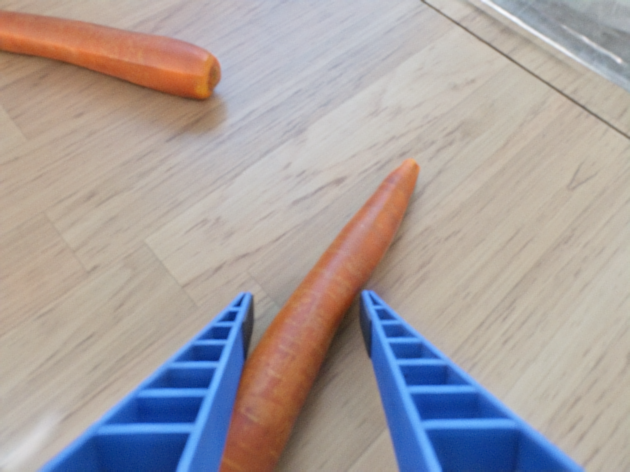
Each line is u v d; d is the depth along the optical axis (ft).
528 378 0.556
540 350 0.574
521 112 0.771
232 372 0.410
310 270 0.565
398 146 0.723
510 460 0.301
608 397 0.550
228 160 0.694
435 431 0.294
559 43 0.852
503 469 0.303
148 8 0.856
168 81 0.689
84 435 0.286
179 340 0.559
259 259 0.617
